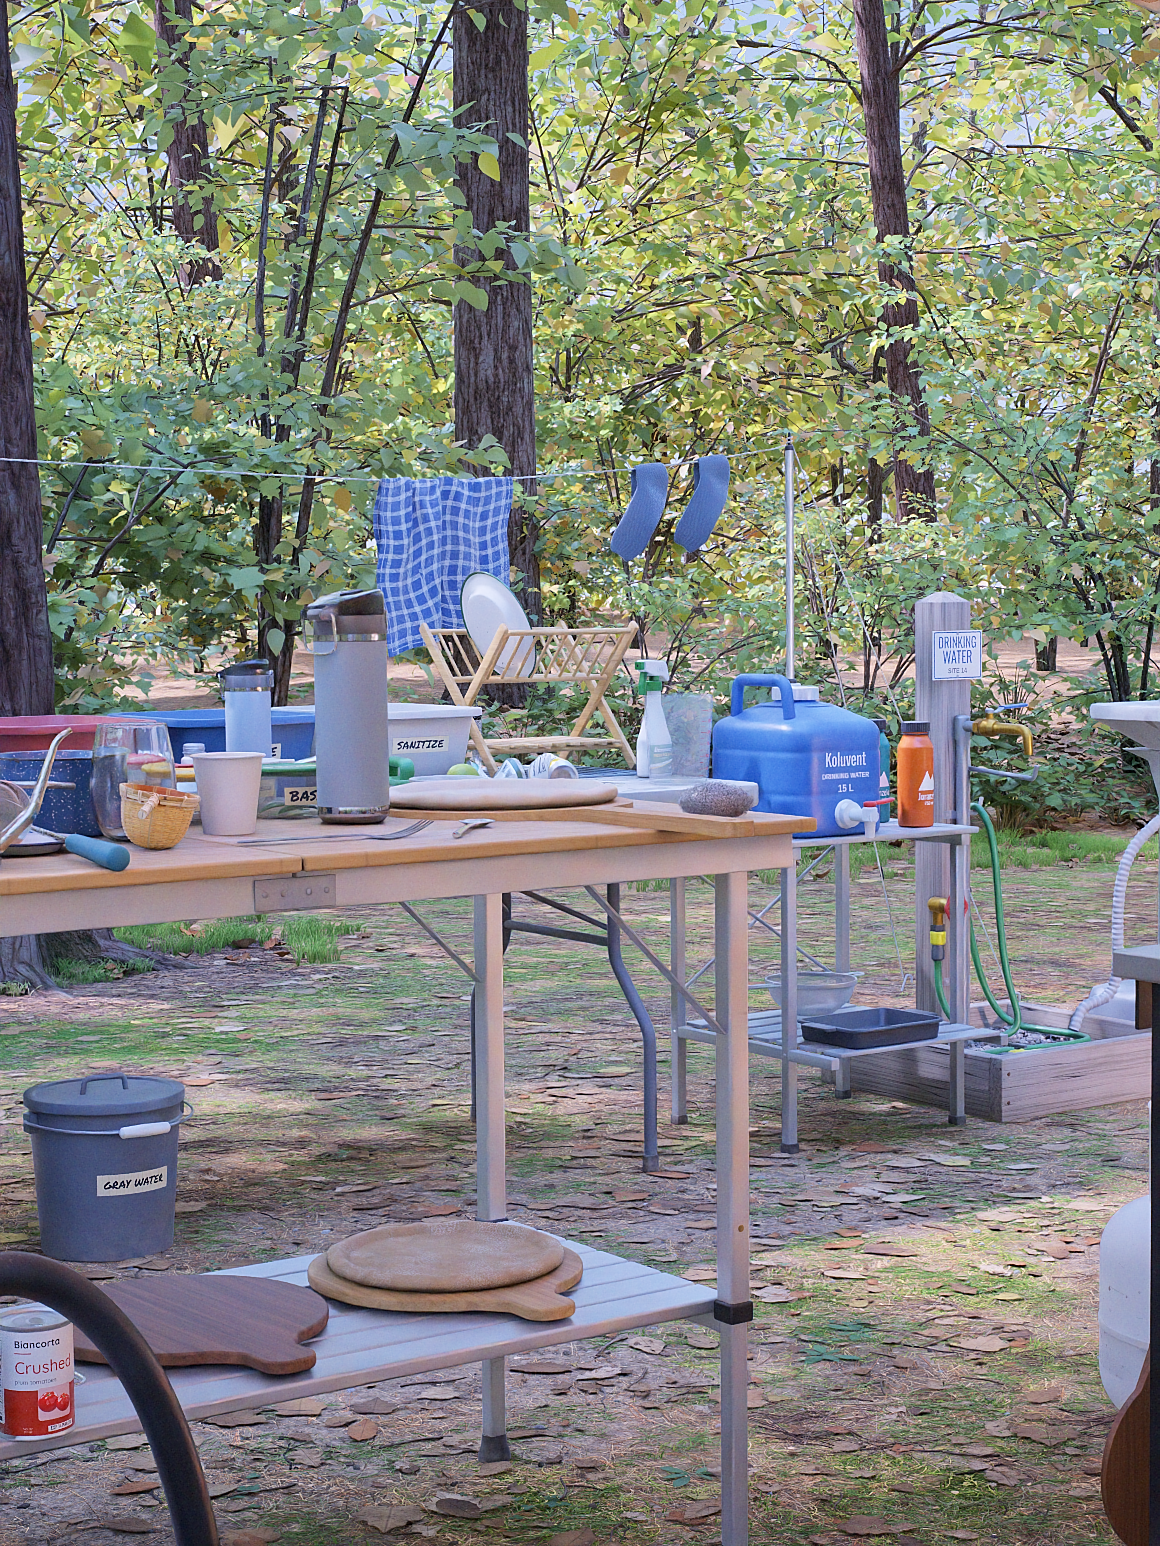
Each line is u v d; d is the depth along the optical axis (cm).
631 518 654.0
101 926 246.1
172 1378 270.1
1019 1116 553.1
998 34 3168.8
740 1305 296.1
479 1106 336.6
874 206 3228.6
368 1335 285.0
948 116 4468.2
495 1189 336.5
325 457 1012.7
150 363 2389.1
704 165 3775.8
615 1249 446.5
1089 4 3044.8
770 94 3508.9
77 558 1107.1
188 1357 272.5
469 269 1103.6
